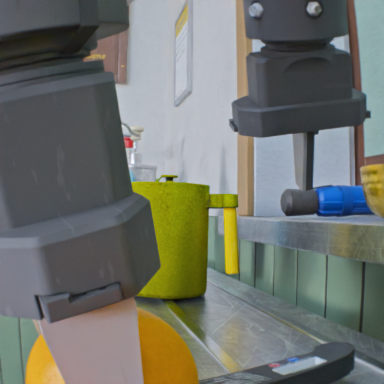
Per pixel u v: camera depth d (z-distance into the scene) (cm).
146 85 201.4
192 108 154.6
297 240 64.8
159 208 63.7
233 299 65.7
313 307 70.6
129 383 16.0
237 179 104.2
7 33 12.6
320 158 101.7
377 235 46.3
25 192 13.7
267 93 38.9
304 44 37.1
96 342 15.2
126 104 199.3
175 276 63.5
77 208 14.5
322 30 35.6
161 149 202.1
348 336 44.2
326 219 66.0
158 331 20.1
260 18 37.0
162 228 63.6
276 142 99.5
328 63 38.4
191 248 64.6
